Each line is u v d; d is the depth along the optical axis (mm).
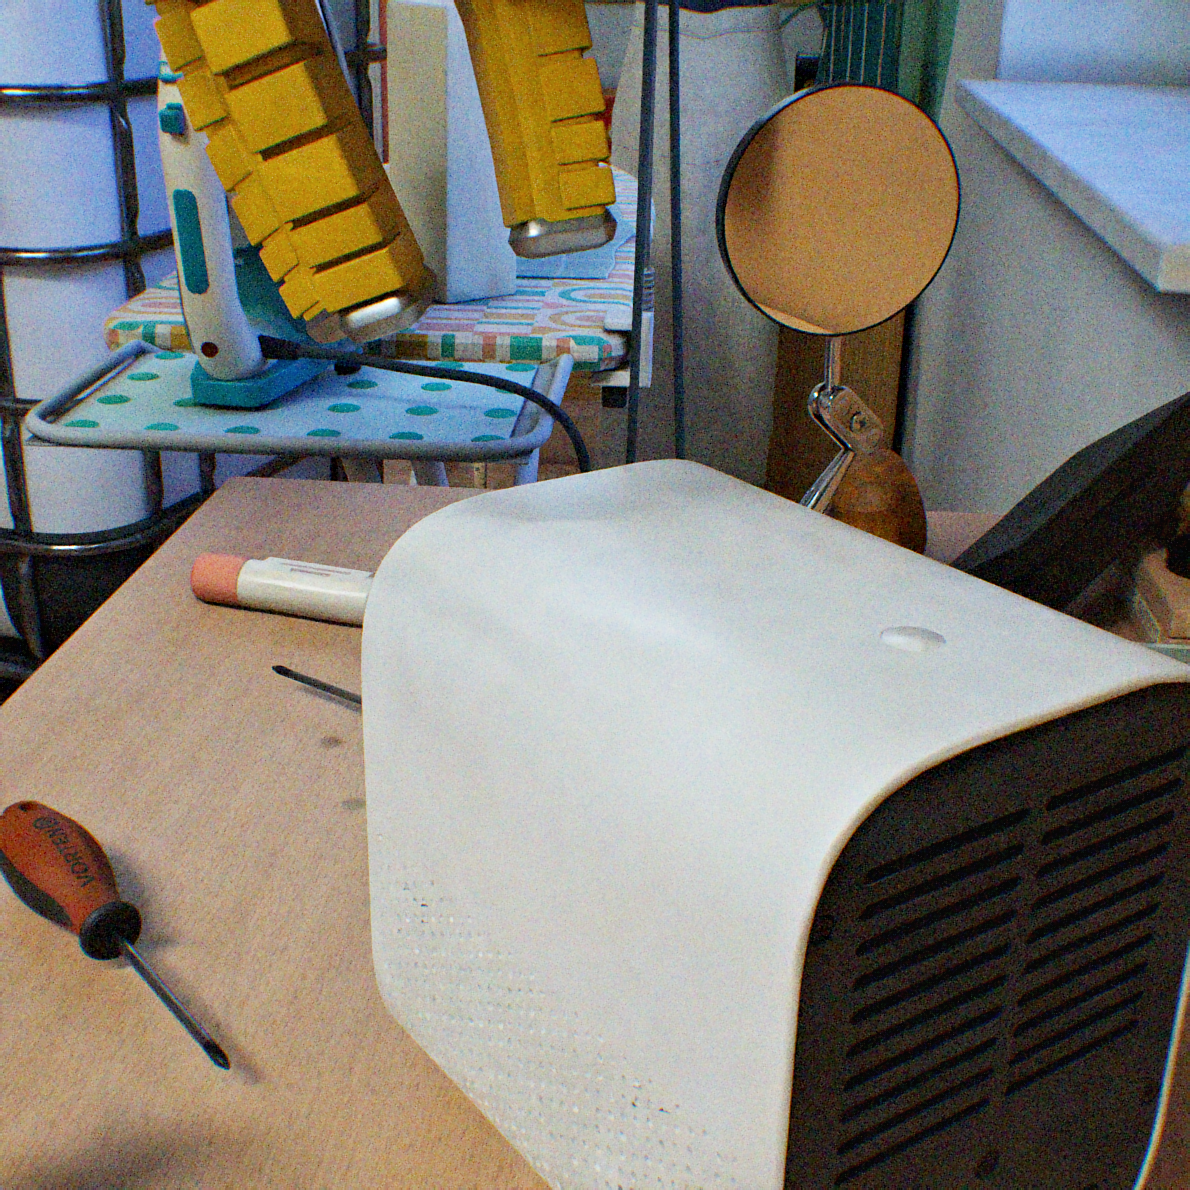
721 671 295
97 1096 416
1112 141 1364
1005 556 649
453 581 350
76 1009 449
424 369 962
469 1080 376
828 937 265
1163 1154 401
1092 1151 340
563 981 326
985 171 1977
